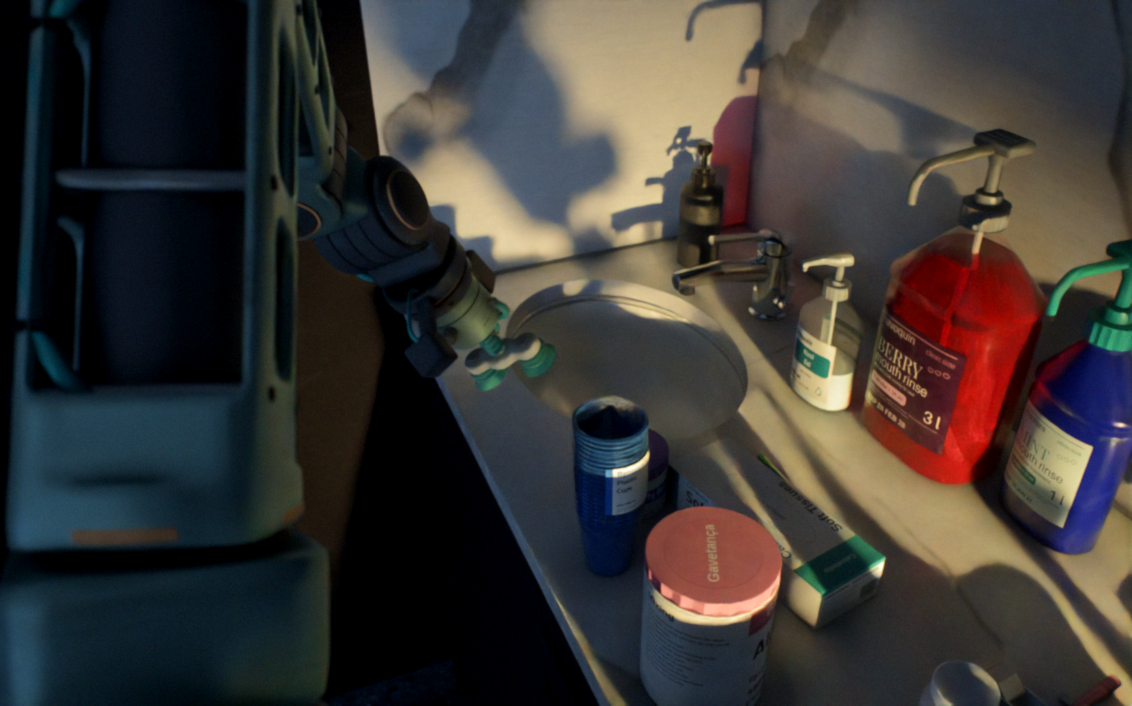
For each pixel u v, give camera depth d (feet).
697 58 4.672
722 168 5.065
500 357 2.498
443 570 5.889
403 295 2.243
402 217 2.069
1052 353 3.446
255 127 1.005
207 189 1.009
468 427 3.791
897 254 4.135
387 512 5.481
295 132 1.199
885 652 2.817
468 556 4.874
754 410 3.844
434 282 2.234
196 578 0.918
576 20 4.345
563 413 4.741
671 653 2.510
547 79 4.441
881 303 4.314
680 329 4.701
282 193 1.085
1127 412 2.818
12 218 3.923
